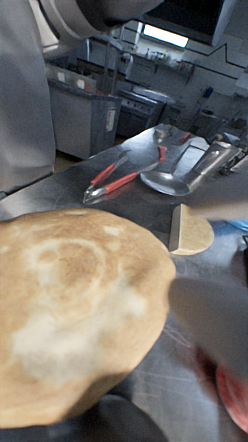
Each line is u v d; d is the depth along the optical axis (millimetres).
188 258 211
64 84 1161
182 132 1006
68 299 105
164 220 261
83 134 1463
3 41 133
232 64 3702
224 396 108
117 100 1507
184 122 4853
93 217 166
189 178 433
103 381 84
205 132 4961
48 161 280
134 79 4536
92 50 4282
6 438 83
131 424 78
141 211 263
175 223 240
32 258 117
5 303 95
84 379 83
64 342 92
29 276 109
